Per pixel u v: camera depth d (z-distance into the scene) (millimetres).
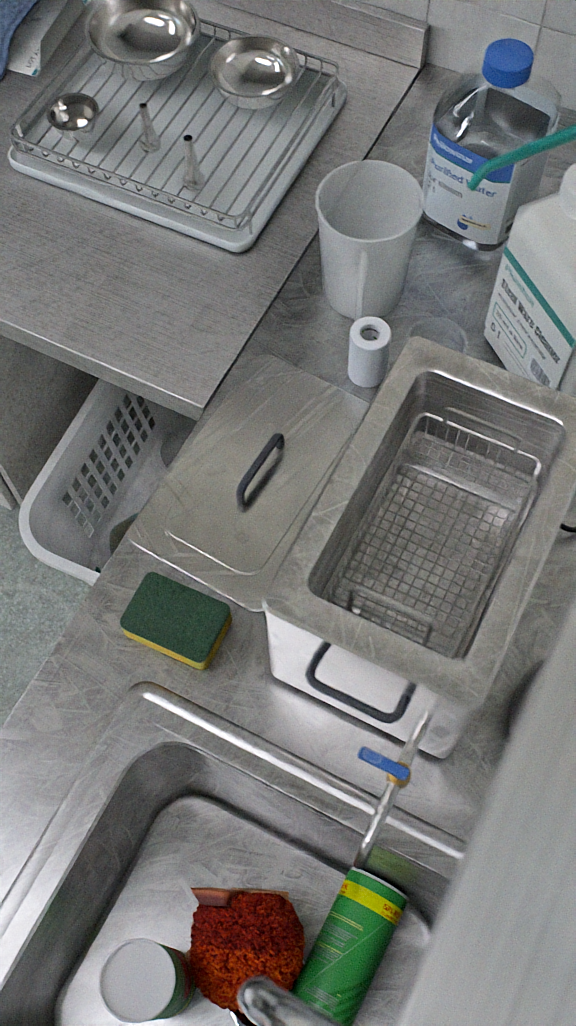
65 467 1840
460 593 906
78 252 1217
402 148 1281
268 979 653
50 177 1251
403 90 1327
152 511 1049
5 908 882
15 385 1717
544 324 981
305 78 1334
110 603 1013
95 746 945
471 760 935
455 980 366
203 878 1054
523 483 946
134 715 958
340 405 1102
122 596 1016
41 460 1918
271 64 1286
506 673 971
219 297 1182
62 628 1955
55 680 978
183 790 1078
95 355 1149
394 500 950
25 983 907
